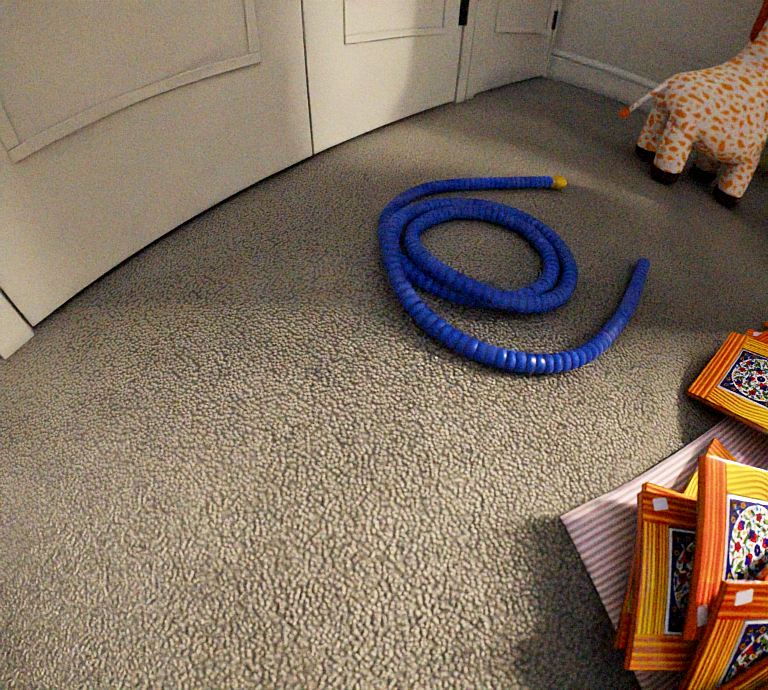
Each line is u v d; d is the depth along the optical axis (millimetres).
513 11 710
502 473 246
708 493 163
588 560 201
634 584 166
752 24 529
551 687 157
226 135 401
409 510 232
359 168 519
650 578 162
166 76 300
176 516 225
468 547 216
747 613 113
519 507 231
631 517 212
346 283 362
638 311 346
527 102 816
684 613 146
